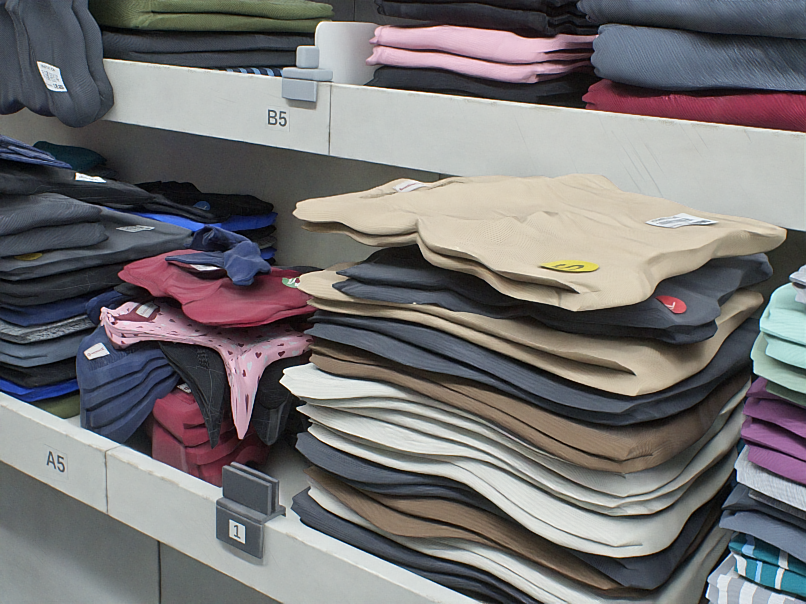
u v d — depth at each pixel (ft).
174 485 2.620
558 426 2.031
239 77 3.458
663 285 2.138
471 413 2.158
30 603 3.548
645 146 2.634
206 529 2.576
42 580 3.467
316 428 2.516
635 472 2.033
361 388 2.331
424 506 2.310
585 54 3.163
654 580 2.100
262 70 4.466
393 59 3.244
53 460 2.941
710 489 2.359
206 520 2.569
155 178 4.823
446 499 2.291
